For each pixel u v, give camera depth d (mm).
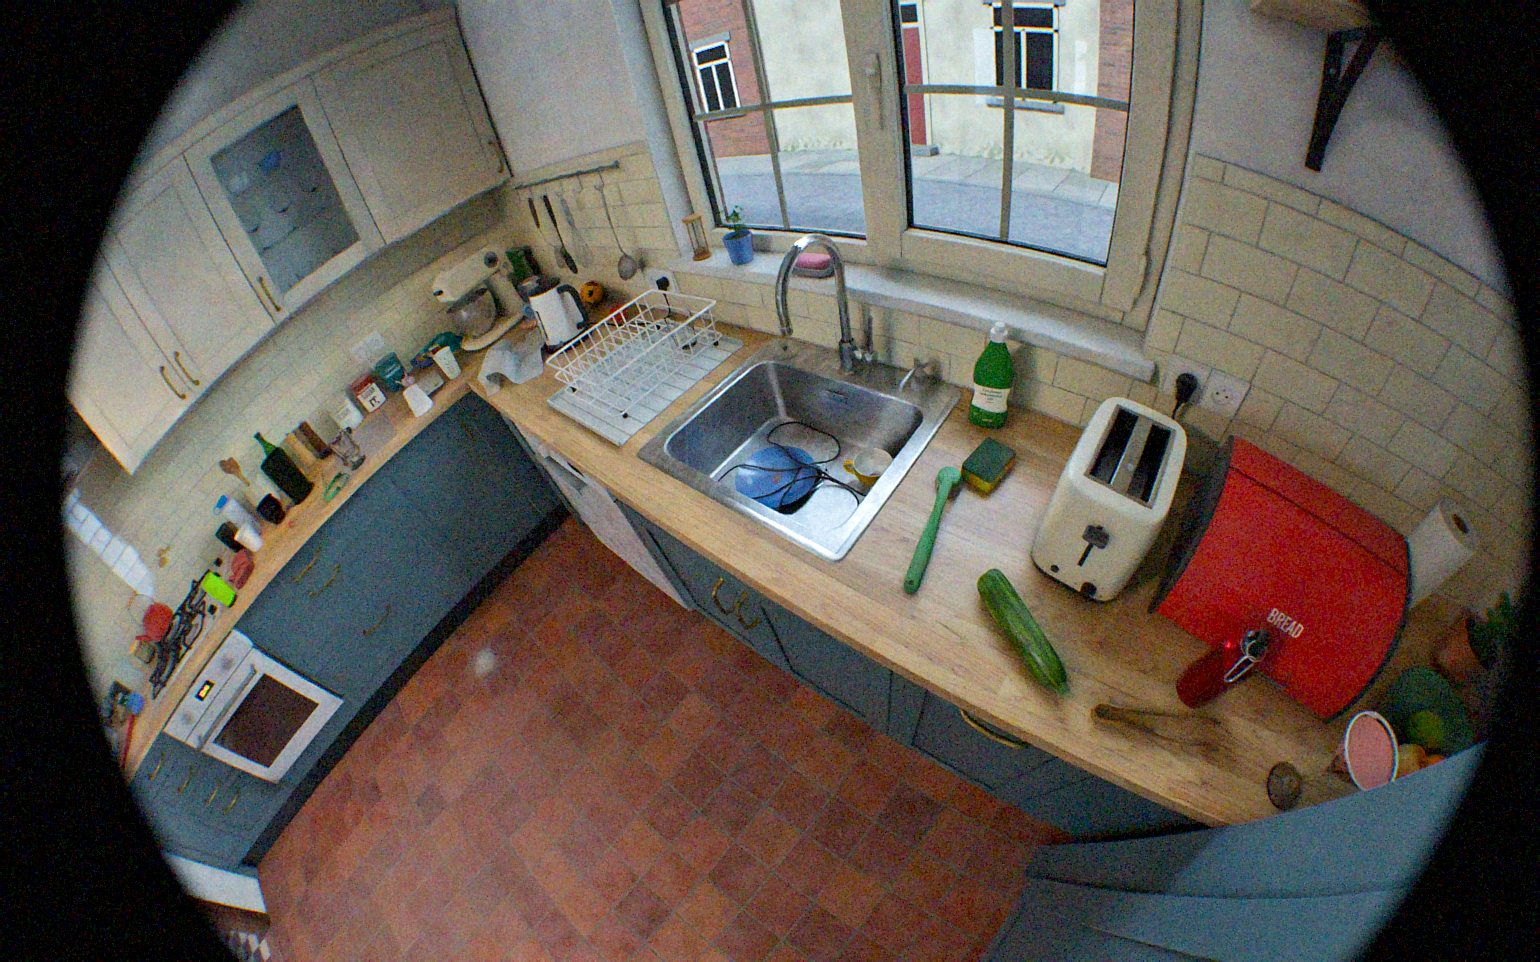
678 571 1356
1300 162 328
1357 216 302
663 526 895
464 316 1528
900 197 858
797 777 1299
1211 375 608
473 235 1705
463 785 1326
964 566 712
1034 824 1072
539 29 887
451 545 1651
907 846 1107
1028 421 902
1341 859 162
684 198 1199
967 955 853
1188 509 660
